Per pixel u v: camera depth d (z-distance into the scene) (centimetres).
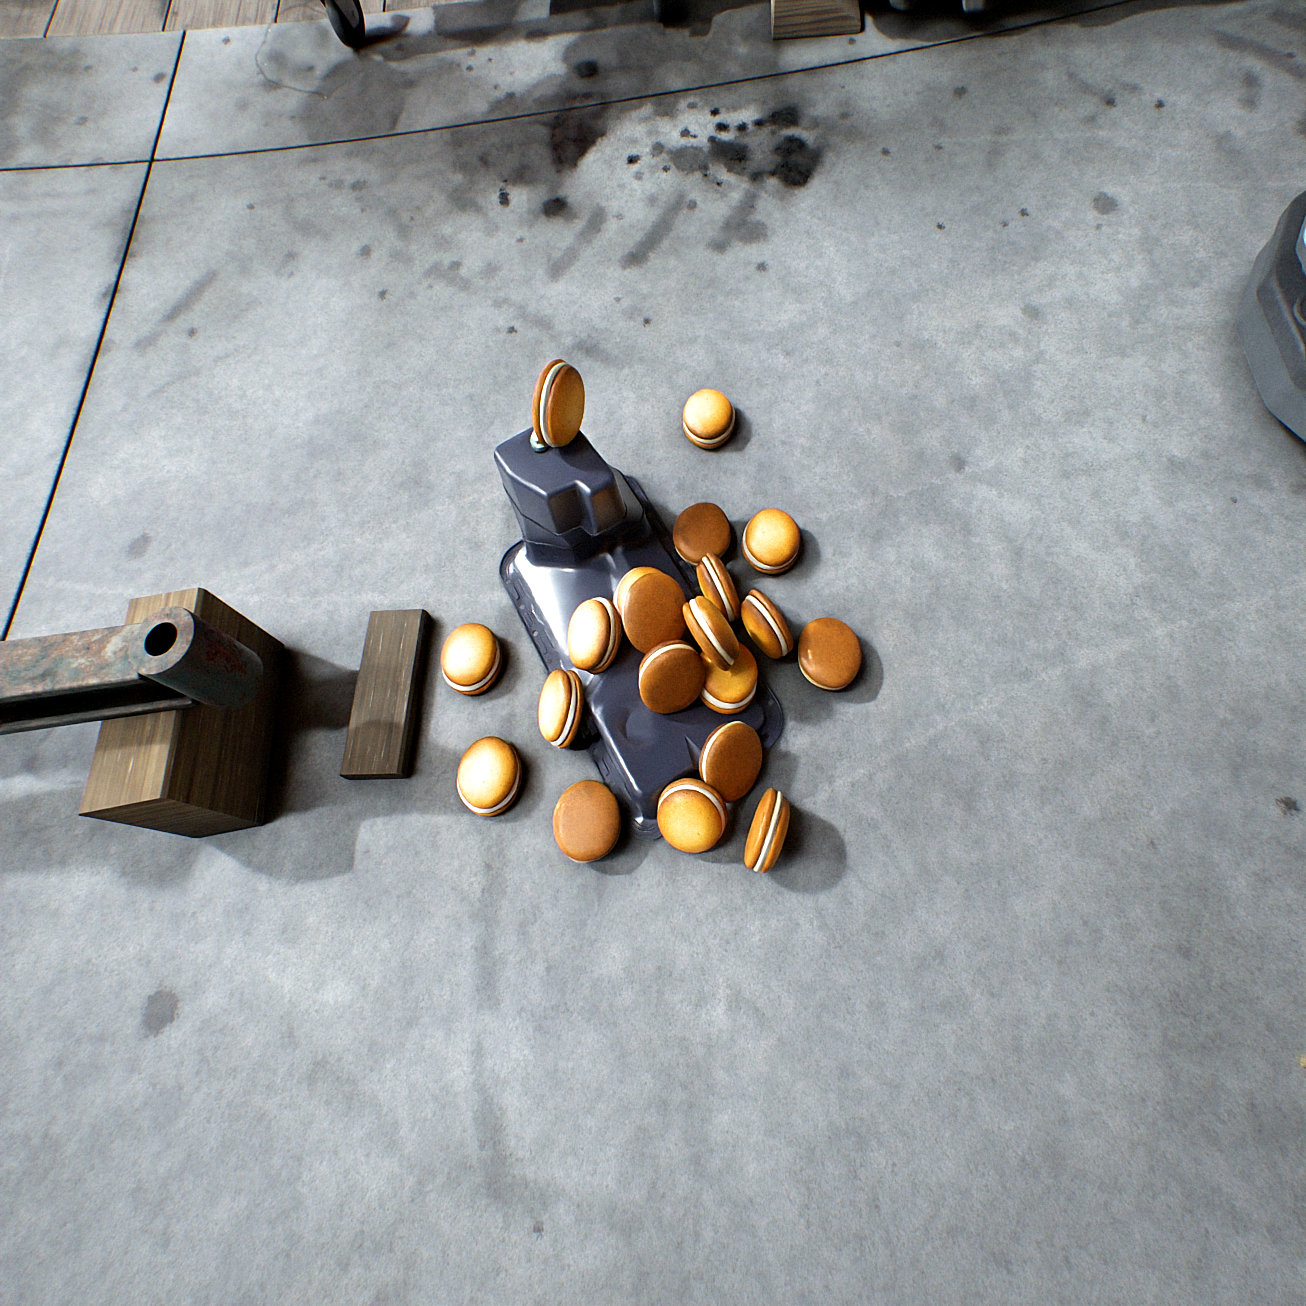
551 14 137.2
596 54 131.4
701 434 92.0
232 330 109.6
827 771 77.0
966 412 94.3
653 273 108.4
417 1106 67.1
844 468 92.1
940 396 95.6
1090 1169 62.0
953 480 90.3
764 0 134.2
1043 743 76.5
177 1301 63.1
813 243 108.6
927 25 127.5
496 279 110.3
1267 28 118.8
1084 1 126.1
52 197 123.5
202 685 64.0
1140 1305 58.6
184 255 116.7
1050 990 67.3
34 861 79.0
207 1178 66.3
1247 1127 62.6
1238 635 79.8
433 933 73.1
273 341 108.2
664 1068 67.0
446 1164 65.2
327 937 73.7
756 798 76.3
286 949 73.5
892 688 80.1
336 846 77.3
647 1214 62.7
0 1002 73.7
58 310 113.0
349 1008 70.9
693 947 71.0
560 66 130.8
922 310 101.8
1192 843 71.6
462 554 90.9
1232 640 79.6
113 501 97.9
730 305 104.7
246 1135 67.3
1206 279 100.1
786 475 92.3
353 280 112.3
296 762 81.4
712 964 70.2
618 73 128.8
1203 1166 61.7
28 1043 72.0
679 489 92.5
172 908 76.0
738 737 71.8
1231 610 81.0
